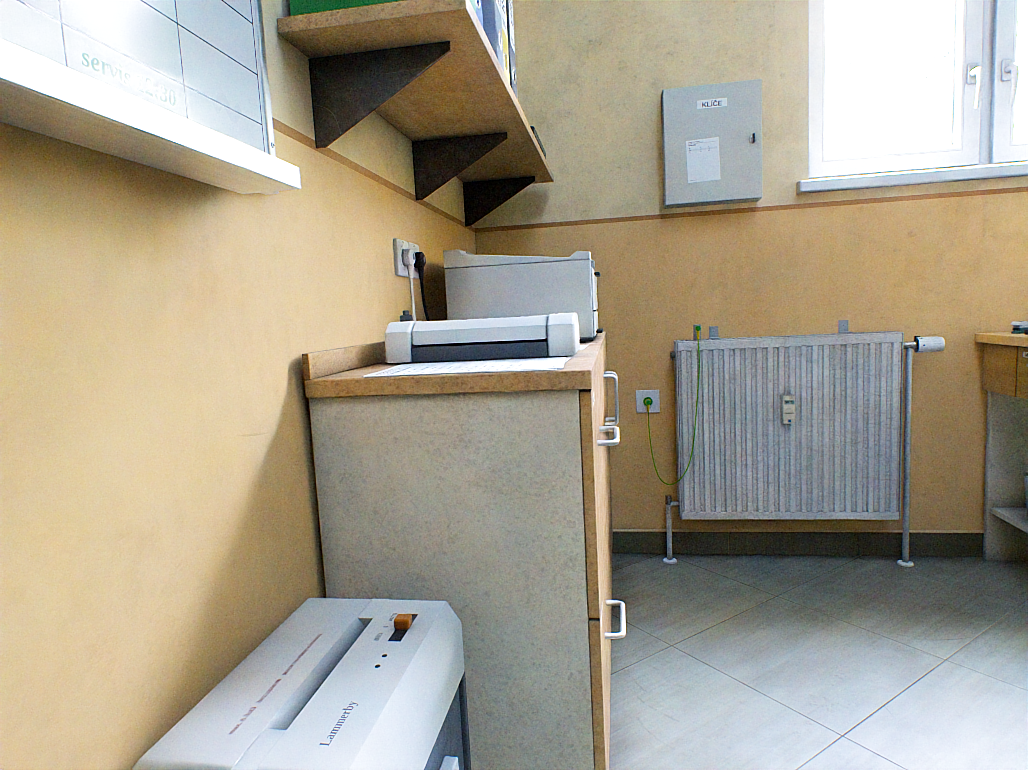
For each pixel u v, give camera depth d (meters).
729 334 2.180
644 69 2.123
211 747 0.598
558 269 1.551
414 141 1.572
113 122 0.505
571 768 0.992
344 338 1.156
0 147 0.517
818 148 2.222
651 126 2.141
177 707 0.697
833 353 2.023
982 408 2.082
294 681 0.701
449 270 1.594
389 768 0.600
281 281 0.945
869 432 2.028
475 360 1.192
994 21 2.104
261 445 0.878
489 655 0.992
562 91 2.173
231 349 0.817
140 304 0.663
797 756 1.252
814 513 2.086
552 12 2.148
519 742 1.001
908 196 2.042
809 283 2.120
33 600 0.532
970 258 2.035
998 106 2.120
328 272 1.101
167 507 0.692
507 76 1.329
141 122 0.528
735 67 2.078
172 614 0.694
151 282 0.680
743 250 2.141
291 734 0.611
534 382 0.919
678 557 2.259
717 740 1.309
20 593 0.521
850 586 1.965
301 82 1.027
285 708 0.658
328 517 1.007
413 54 1.016
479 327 1.158
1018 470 2.051
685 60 2.100
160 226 0.696
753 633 1.720
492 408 0.944
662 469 2.272
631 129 2.152
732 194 2.044
